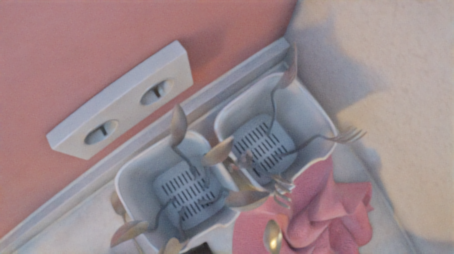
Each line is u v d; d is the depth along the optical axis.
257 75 0.469
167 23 0.226
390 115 0.314
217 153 0.252
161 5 0.200
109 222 0.436
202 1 0.228
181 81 0.303
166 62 0.251
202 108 0.434
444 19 0.166
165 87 0.306
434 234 0.330
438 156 0.260
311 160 0.336
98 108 0.243
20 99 0.175
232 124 0.392
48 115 0.218
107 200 0.444
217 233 0.432
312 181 0.440
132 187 0.339
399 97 0.280
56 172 0.322
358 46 0.297
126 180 0.321
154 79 0.260
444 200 0.279
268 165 0.433
